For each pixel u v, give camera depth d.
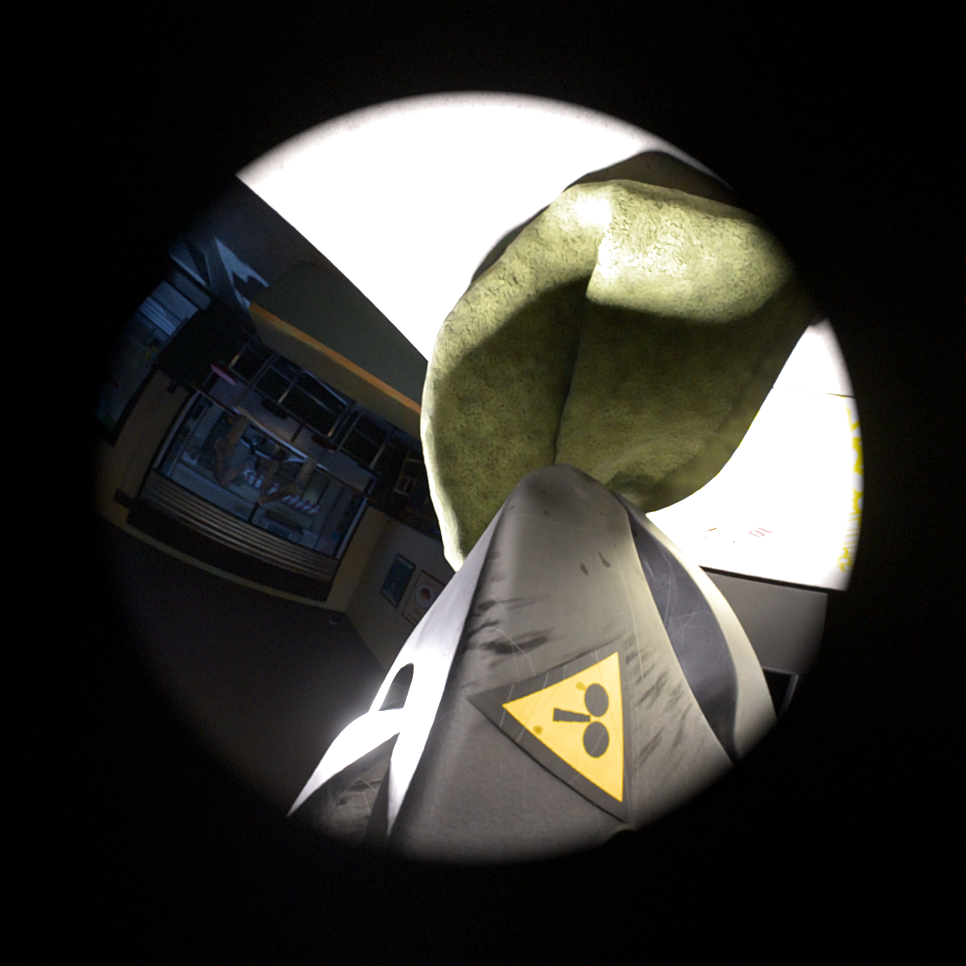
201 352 1.555
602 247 0.055
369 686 1.886
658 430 0.088
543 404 0.124
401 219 0.084
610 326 0.086
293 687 1.305
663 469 0.072
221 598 1.656
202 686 0.701
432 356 0.119
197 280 1.196
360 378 1.132
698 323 0.064
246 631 1.534
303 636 2.091
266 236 0.785
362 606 3.135
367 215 0.083
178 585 1.268
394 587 2.912
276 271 1.079
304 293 0.944
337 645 2.324
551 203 0.060
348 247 0.105
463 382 0.116
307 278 0.945
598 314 0.085
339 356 1.055
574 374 0.110
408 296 0.136
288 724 0.928
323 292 0.998
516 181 0.055
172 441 1.527
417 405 1.249
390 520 3.765
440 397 0.119
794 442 0.078
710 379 0.072
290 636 1.941
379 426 3.387
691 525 0.241
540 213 0.066
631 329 0.082
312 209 0.078
